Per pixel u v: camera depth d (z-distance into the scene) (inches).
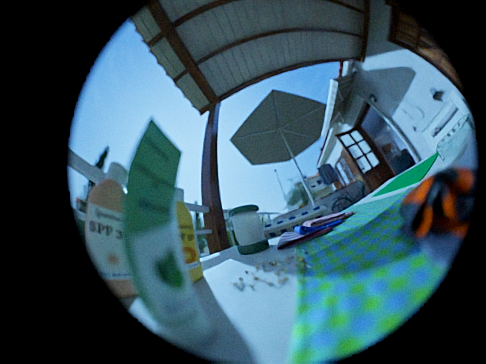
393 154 222.13
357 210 9.83
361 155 91.84
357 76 66.76
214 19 15.91
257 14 20.06
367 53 40.71
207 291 2.34
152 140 2.08
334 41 39.67
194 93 41.59
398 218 2.83
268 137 85.56
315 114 70.20
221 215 22.81
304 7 18.06
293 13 21.78
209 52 28.99
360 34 31.12
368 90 65.88
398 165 103.61
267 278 3.61
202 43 23.59
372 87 59.52
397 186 6.90
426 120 22.44
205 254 70.86
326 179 117.39
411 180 4.93
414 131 36.23
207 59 29.57
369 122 164.06
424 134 8.30
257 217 11.83
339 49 45.78
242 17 19.71
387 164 80.61
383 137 253.76
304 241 7.97
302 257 4.89
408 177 6.16
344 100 98.30
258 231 10.69
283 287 2.62
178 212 4.77
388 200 5.95
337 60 51.45
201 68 33.50
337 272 2.37
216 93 48.50
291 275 3.43
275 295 2.18
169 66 23.11
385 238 2.42
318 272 2.92
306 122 77.94
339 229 7.25
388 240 2.16
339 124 142.20
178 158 3.49
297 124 80.46
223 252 11.30
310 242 7.40
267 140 87.55
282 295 2.12
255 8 16.78
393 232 2.32
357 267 2.03
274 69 50.89
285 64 50.24
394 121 53.30
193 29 15.57
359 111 85.61
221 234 19.50
